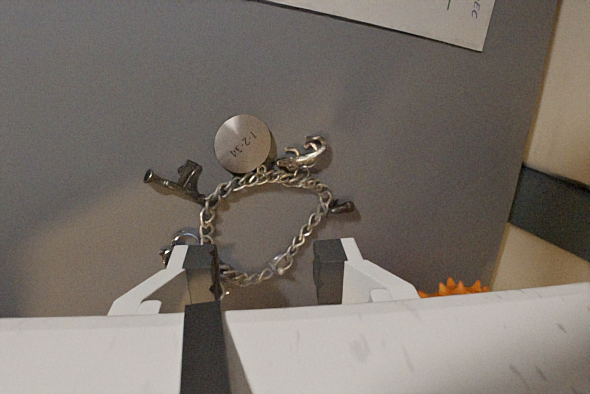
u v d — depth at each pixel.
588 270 0.343
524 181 0.363
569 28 0.302
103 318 0.089
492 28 0.217
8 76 0.105
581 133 0.318
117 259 0.146
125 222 0.143
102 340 0.081
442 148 0.234
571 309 0.091
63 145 0.121
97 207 0.135
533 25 0.239
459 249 0.297
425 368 0.076
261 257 0.187
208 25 0.132
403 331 0.086
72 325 0.085
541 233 0.362
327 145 0.178
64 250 0.134
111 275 0.147
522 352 0.079
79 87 0.117
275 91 0.157
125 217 0.142
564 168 0.339
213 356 0.073
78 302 0.144
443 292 0.251
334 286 0.132
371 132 0.195
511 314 0.090
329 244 0.137
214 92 0.143
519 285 0.413
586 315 0.089
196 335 0.080
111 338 0.082
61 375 0.073
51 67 0.111
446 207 0.262
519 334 0.084
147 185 0.142
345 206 0.198
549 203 0.347
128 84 0.125
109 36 0.116
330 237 0.209
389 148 0.207
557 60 0.318
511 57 0.239
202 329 0.082
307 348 0.081
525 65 0.251
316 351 0.080
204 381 0.066
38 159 0.118
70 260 0.136
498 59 0.232
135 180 0.139
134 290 0.110
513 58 0.240
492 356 0.079
